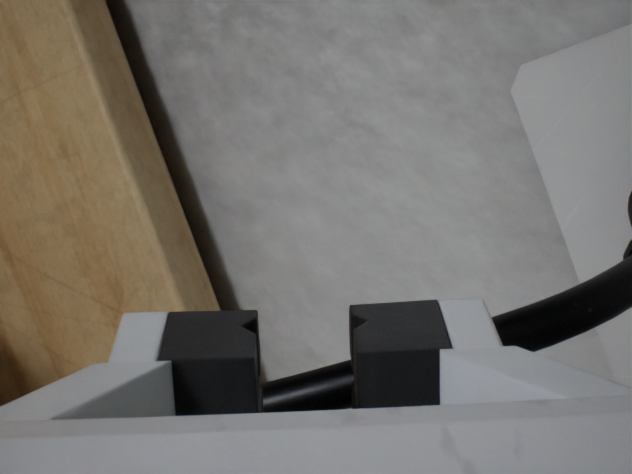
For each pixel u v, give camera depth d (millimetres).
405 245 293
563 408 98
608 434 93
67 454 93
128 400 127
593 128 257
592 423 95
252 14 300
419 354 134
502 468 89
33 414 119
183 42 313
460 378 131
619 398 100
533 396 121
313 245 306
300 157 302
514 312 183
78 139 309
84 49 303
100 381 127
